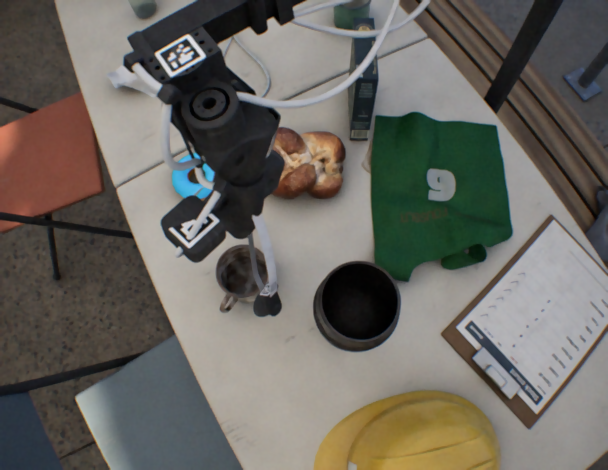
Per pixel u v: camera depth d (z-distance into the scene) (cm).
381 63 89.2
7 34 197.8
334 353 70.1
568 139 117.0
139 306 148.0
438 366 68.8
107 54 92.9
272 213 78.5
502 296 71.7
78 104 121.8
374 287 65.5
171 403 93.4
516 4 192.8
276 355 70.2
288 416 66.9
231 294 65.6
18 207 110.9
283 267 75.1
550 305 70.8
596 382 66.4
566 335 68.9
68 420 134.5
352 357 69.8
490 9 191.3
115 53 92.8
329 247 76.1
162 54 30.0
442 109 85.1
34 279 151.9
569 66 179.5
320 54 90.3
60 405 136.2
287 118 85.0
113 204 161.4
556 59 180.8
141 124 85.8
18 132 119.6
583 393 65.9
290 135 75.2
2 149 117.8
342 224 77.4
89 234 157.5
